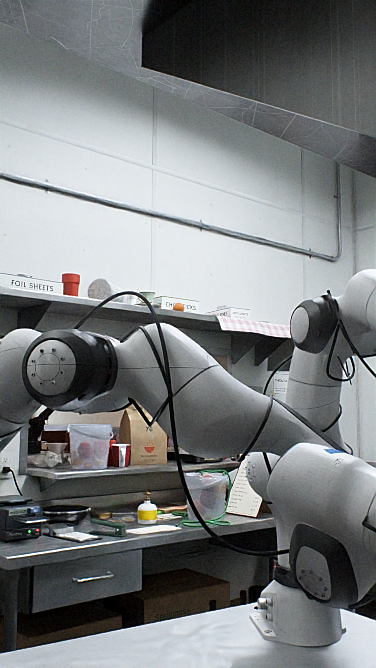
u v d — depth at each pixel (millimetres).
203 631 1329
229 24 213
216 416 758
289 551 735
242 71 206
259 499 2874
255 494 2907
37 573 2122
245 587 3534
